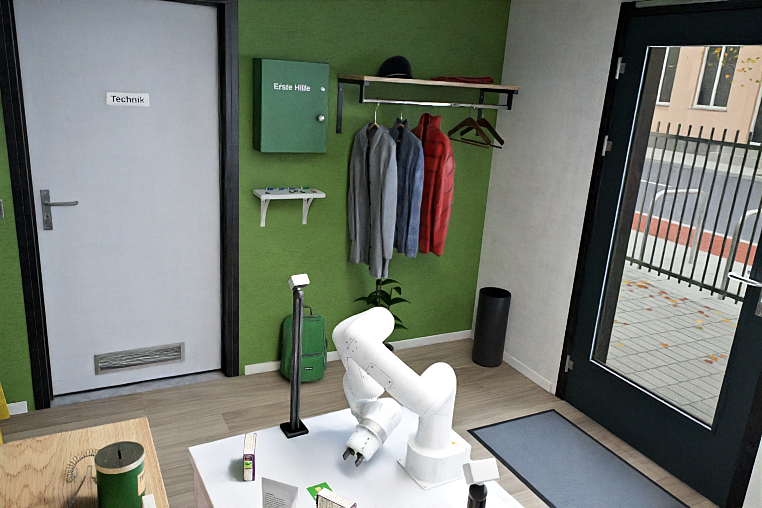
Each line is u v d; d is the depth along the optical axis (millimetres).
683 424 2850
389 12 3358
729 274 2528
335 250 3626
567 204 3398
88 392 3287
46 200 2934
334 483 1428
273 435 1597
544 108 3504
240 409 3221
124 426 1432
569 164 3362
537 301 3677
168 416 3115
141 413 3126
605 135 3122
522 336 3825
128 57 2933
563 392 3532
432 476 1440
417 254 3910
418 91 3579
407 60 3270
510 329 3926
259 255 3413
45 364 3052
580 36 3228
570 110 3327
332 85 3326
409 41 3462
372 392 1479
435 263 3998
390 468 1497
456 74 3664
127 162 3063
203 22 3041
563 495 2720
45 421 3007
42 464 1284
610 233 3138
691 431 2816
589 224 3260
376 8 3317
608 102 3090
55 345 3156
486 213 4060
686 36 2693
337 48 3280
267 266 3454
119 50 2908
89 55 2858
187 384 3433
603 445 3129
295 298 1505
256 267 3425
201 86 3121
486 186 4010
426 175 3359
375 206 3240
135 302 3280
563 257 3455
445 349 4104
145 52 2961
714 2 2567
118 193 3085
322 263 3611
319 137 3218
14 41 2681
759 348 2509
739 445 2617
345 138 3450
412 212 3197
